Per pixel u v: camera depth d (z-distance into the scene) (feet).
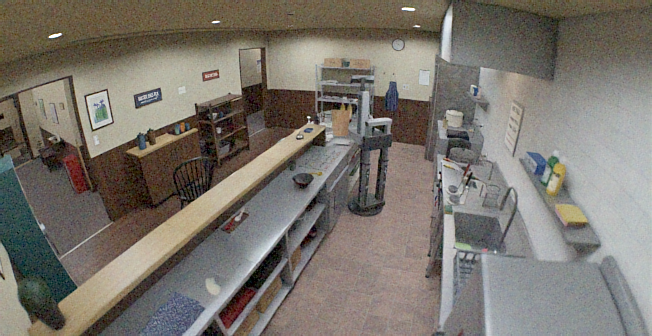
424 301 6.700
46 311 1.812
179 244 4.148
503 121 8.172
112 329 2.902
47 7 2.081
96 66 7.935
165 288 4.047
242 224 6.094
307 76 19.538
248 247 5.361
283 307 6.718
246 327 5.285
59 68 6.348
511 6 4.097
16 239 3.287
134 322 3.182
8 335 0.939
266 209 6.707
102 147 8.866
